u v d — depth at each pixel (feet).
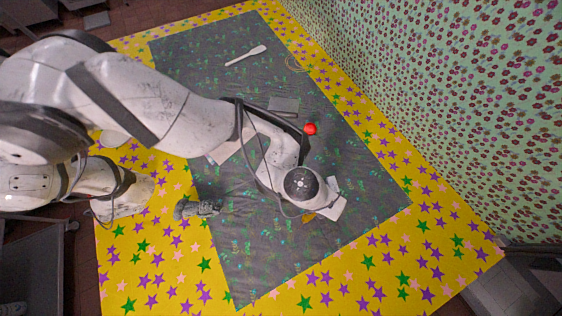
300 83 3.224
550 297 3.739
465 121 1.971
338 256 2.109
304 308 1.915
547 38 1.308
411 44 2.125
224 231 2.232
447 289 1.968
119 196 2.065
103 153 2.699
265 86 3.205
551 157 1.531
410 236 2.187
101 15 9.184
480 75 1.708
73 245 4.846
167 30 3.904
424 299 1.934
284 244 2.165
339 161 2.598
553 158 1.523
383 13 2.260
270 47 3.632
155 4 9.568
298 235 2.204
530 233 1.879
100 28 8.766
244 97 3.105
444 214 2.286
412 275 2.024
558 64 1.313
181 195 2.425
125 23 8.908
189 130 0.910
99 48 0.930
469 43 1.682
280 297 1.956
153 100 0.803
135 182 2.194
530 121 1.550
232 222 2.274
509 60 1.510
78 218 5.131
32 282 4.015
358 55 2.880
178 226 2.265
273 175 1.334
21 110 0.668
